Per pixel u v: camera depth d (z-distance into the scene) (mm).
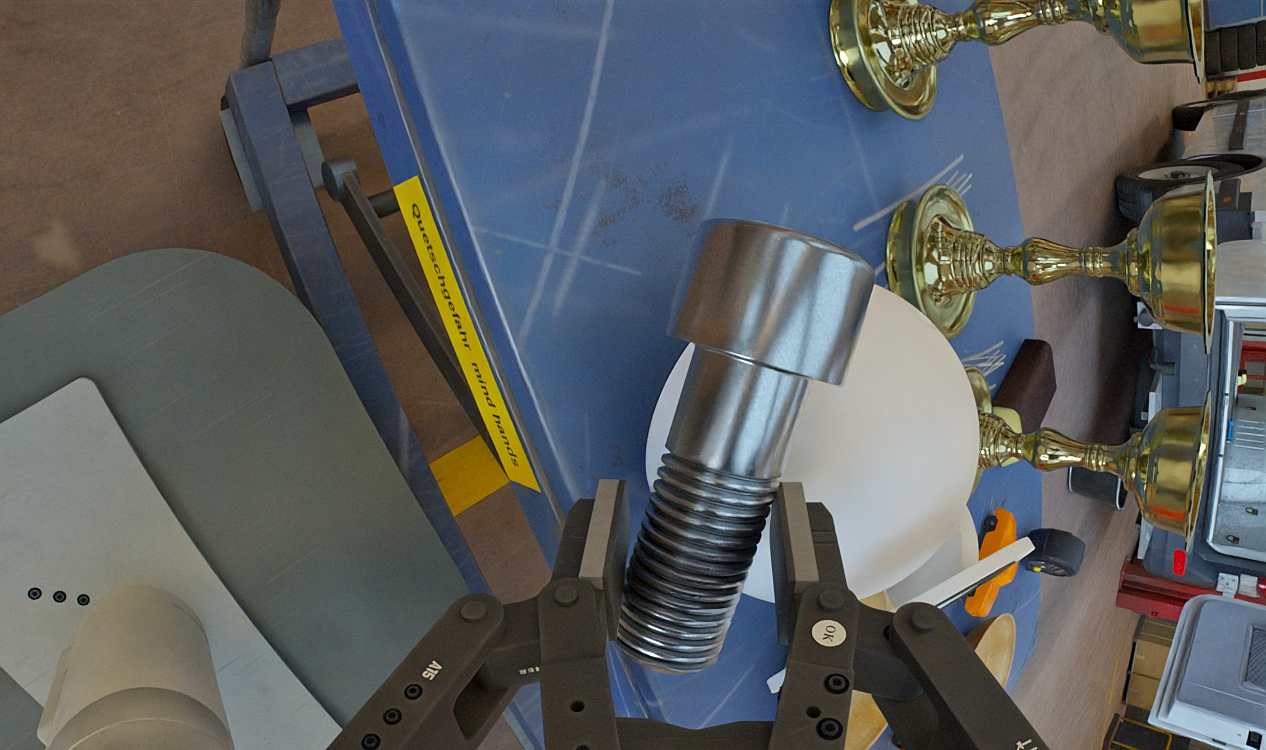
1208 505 2568
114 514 345
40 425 312
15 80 469
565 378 242
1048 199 2260
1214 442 2415
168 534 369
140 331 357
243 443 410
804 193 322
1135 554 4620
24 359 310
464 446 844
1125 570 4320
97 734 213
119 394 351
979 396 435
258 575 420
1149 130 4097
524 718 698
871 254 365
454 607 131
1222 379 2307
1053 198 2306
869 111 357
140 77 541
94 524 337
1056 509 2642
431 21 193
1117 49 3312
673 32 259
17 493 305
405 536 494
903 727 121
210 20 577
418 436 803
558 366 239
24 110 477
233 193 628
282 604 432
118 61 524
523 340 229
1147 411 2432
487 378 250
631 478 266
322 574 452
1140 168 3152
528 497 278
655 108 257
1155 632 5623
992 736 97
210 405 393
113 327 345
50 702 273
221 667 394
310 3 646
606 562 143
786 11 304
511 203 221
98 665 264
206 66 584
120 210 550
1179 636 2489
